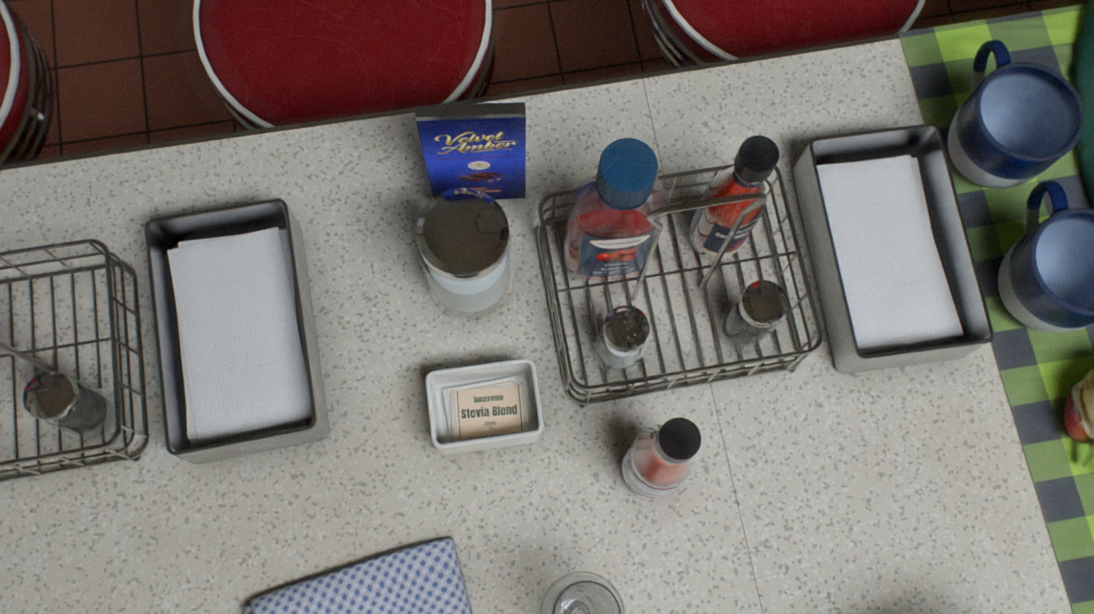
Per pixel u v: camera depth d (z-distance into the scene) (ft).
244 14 4.049
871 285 2.896
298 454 2.791
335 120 3.058
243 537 2.729
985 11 6.649
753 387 2.880
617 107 3.101
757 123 3.100
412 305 2.913
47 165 2.992
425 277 2.937
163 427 2.800
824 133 3.098
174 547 2.717
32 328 2.842
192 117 6.281
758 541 2.767
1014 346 2.931
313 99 3.960
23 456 2.768
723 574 2.741
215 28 4.037
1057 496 2.821
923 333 2.862
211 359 2.765
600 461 2.810
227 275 2.829
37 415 2.521
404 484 2.778
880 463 2.834
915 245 2.932
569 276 2.951
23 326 2.863
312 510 2.752
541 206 2.773
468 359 2.876
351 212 2.983
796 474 2.818
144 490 2.754
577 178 3.034
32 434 2.785
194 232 2.868
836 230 2.938
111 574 2.694
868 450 2.843
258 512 2.747
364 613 2.640
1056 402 2.891
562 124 3.080
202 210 2.970
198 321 2.792
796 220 3.020
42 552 2.704
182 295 2.809
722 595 2.726
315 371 2.734
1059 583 2.763
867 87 3.143
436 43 4.042
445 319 2.905
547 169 3.039
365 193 3.000
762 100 3.121
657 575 2.734
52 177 2.983
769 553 2.759
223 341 2.779
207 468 2.774
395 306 2.911
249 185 2.995
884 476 2.825
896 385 2.895
